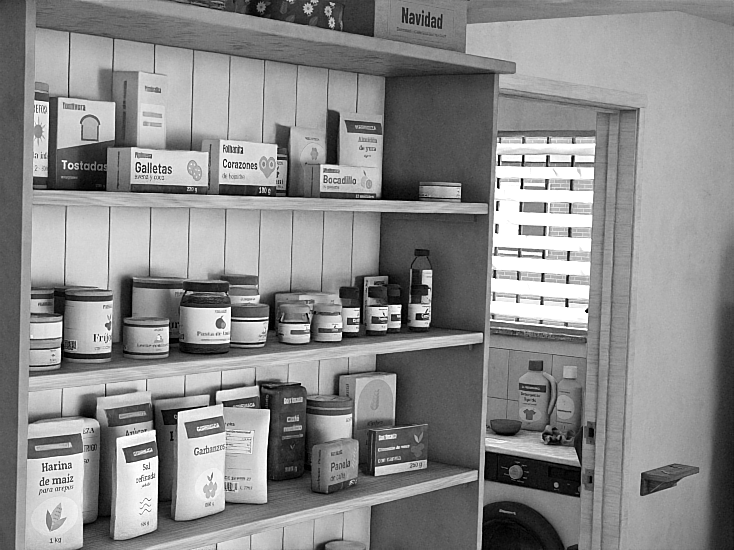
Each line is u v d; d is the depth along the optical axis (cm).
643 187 405.7
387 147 305.5
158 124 240.3
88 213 242.9
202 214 264.4
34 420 236.5
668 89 414.1
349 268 299.5
